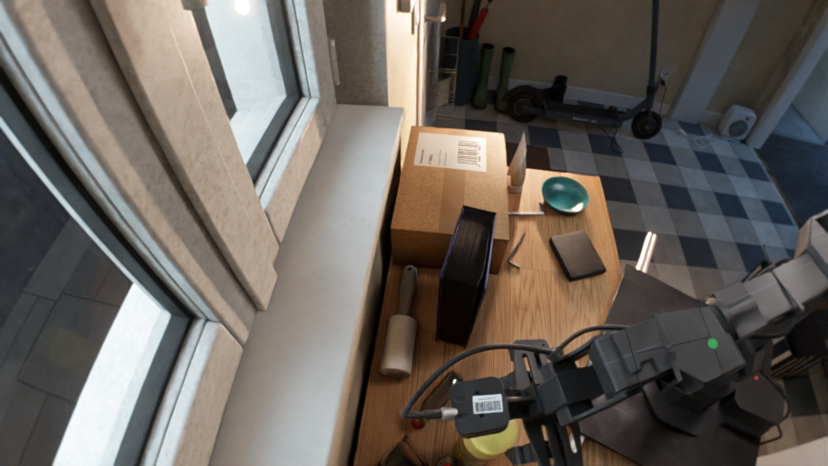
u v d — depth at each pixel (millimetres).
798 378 1413
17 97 153
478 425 313
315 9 488
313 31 496
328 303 454
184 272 288
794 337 1463
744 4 1833
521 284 798
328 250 500
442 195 782
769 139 2544
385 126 653
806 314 385
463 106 2591
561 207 918
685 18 2060
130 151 215
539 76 2598
